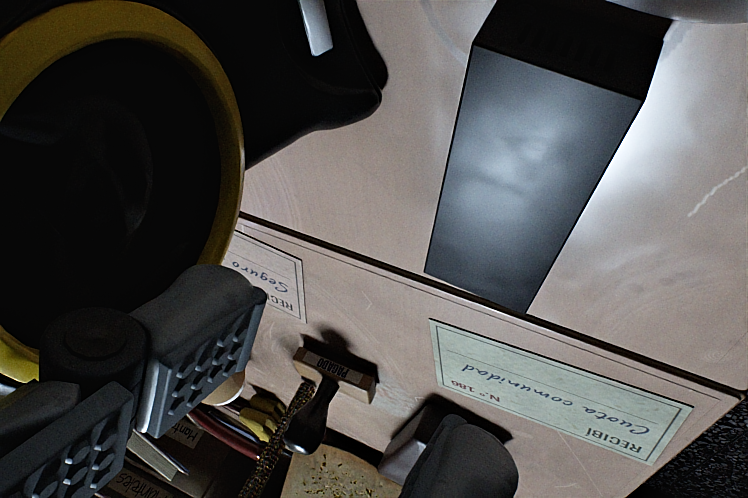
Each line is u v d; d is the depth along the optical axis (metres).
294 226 0.309
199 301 0.089
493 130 0.162
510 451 0.426
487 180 0.179
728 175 0.172
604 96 0.139
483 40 0.144
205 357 0.087
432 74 0.191
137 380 0.080
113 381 0.075
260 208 0.310
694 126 0.165
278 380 0.550
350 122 0.202
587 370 0.291
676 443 0.309
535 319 0.281
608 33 0.147
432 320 0.320
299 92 0.185
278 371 0.528
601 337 0.264
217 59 0.154
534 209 0.179
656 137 0.173
